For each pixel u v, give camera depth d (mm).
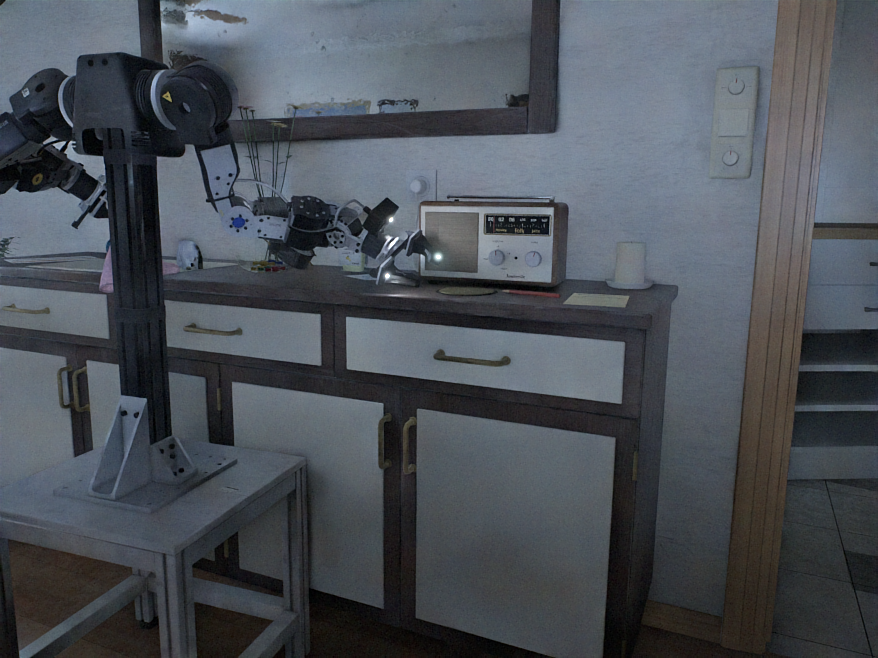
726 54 1415
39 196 2319
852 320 2402
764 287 1435
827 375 2913
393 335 1318
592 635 1243
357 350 1357
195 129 1142
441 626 1379
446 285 1446
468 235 1406
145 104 1142
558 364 1192
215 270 1692
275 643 1380
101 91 1149
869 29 3239
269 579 1551
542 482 1238
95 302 1639
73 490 1243
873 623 1680
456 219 1410
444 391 1296
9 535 1190
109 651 1544
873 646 1592
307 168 1869
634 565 1261
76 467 1374
